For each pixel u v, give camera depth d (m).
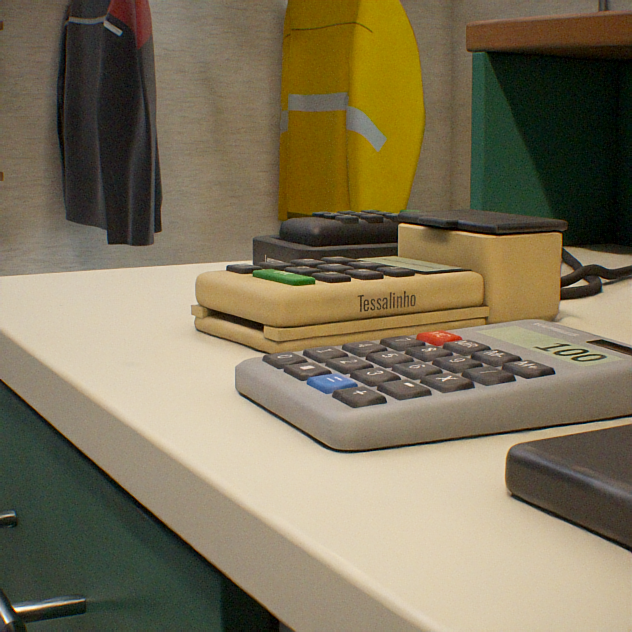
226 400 0.449
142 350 0.542
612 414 0.421
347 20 2.956
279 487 0.345
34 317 0.628
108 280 0.768
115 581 0.474
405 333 0.565
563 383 0.410
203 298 0.579
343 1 2.961
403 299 0.561
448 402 0.392
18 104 3.041
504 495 0.338
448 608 0.259
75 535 0.522
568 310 0.663
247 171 3.391
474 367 0.430
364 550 0.295
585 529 0.309
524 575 0.278
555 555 0.291
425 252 0.631
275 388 0.423
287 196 3.271
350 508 0.327
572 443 0.334
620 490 0.294
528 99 0.953
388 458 0.375
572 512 0.310
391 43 2.905
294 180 3.249
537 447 0.330
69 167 2.925
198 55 3.261
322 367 0.434
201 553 0.368
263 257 0.789
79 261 3.195
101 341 0.563
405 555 0.292
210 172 3.337
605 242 1.016
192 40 3.245
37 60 3.045
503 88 0.939
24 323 0.609
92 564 0.502
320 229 0.760
